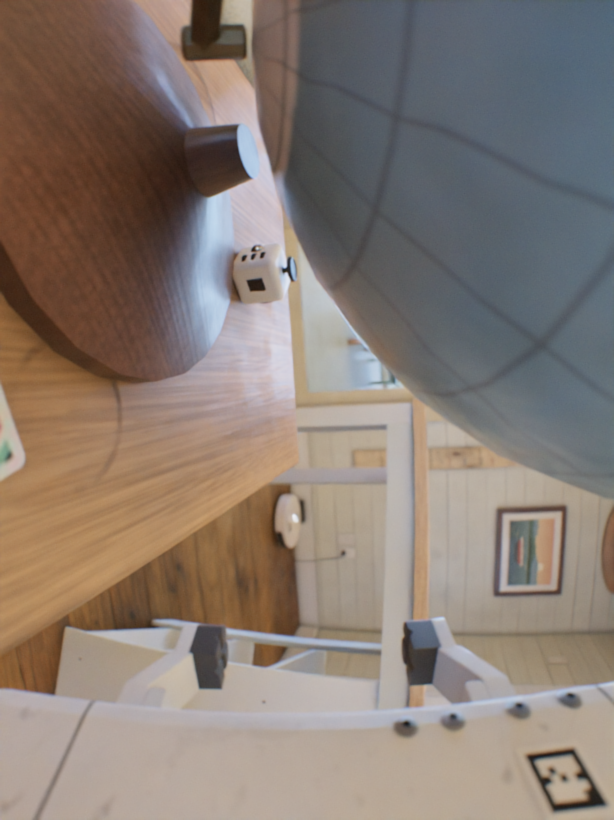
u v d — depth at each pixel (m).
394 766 0.082
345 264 0.103
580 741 0.081
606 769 0.074
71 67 0.123
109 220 0.143
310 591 2.925
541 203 0.054
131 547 0.183
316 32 0.068
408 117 0.062
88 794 0.076
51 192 0.123
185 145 0.162
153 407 0.206
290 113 0.089
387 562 0.869
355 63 0.064
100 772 0.081
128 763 0.084
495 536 2.555
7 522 0.124
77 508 0.154
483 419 0.106
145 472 0.197
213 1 0.086
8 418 0.108
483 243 0.066
